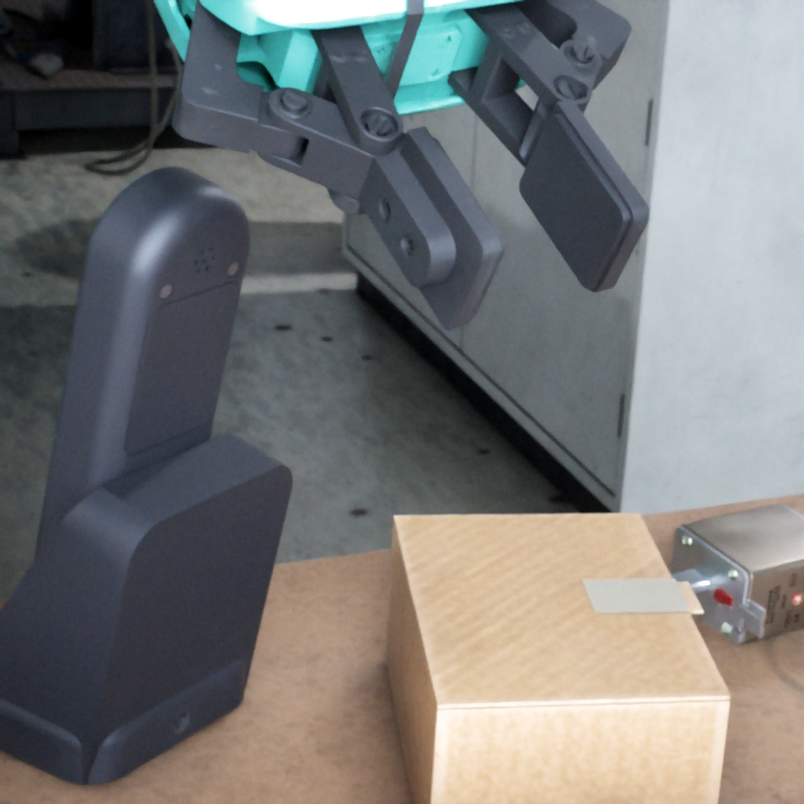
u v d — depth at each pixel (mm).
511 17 513
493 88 519
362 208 483
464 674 556
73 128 4628
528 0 537
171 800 581
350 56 482
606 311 2651
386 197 468
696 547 713
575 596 606
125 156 4404
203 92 467
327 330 3472
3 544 2600
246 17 470
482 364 3064
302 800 586
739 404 2677
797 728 648
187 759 602
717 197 2551
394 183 465
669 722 556
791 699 666
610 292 2636
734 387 2664
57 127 4368
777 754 632
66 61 4584
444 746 545
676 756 560
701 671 569
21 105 4317
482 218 456
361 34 488
